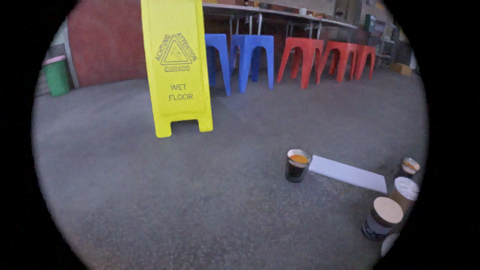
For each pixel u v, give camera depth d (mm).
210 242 412
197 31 734
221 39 1225
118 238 402
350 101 1386
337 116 1102
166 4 666
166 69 747
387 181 584
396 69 3547
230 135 867
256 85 1734
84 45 1558
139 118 1024
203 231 437
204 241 414
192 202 517
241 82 1455
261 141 823
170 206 501
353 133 906
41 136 812
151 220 457
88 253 352
